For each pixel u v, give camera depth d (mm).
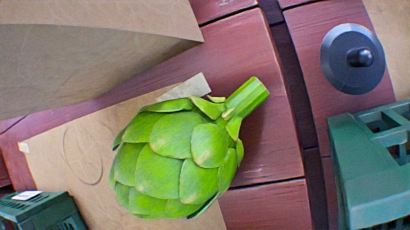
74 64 132
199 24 213
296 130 199
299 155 200
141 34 136
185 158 153
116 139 176
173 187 150
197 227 255
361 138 129
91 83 195
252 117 210
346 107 213
